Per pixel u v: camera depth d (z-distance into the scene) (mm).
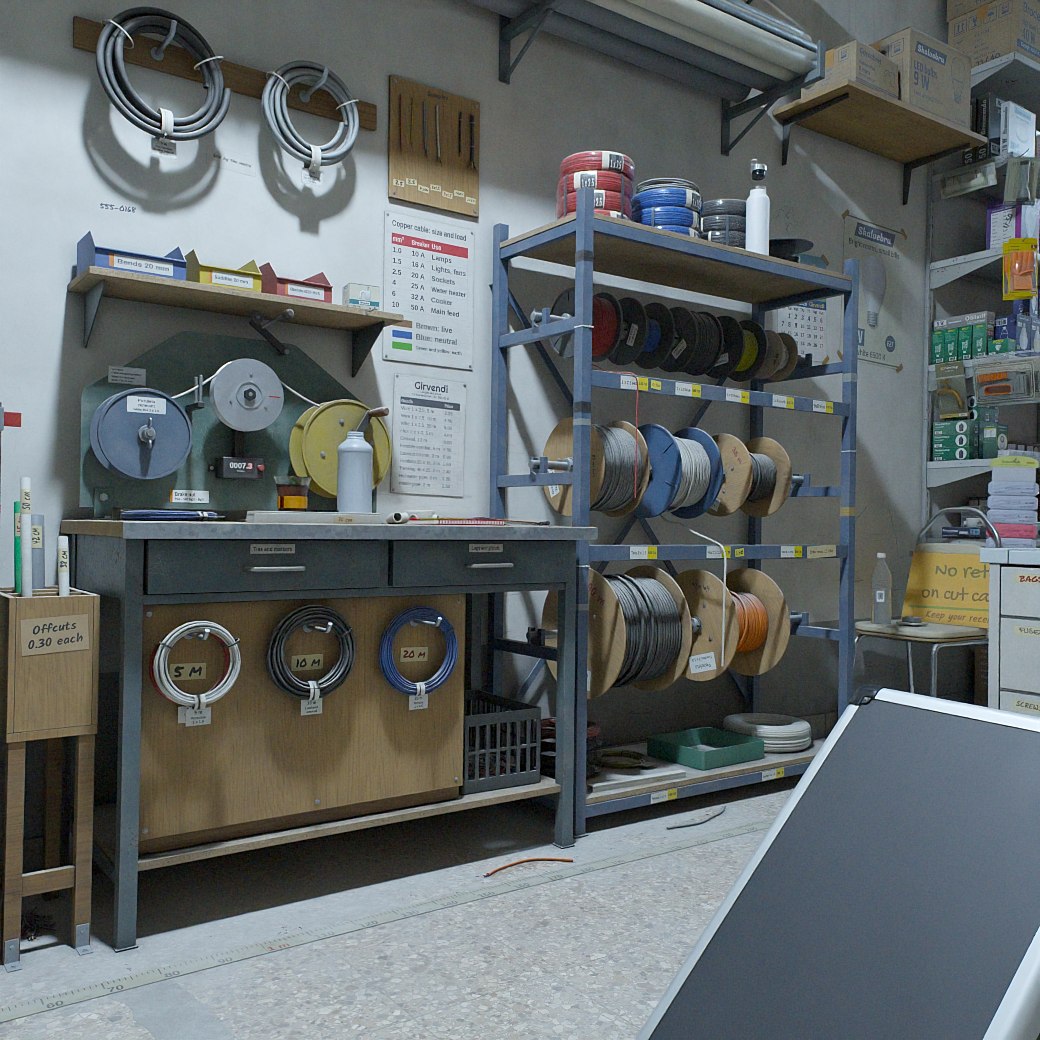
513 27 3061
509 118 3140
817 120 3897
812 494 3530
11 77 2325
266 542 2130
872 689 1240
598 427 2953
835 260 4093
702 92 3638
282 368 2591
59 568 2057
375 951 1983
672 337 3070
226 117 2616
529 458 3195
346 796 2290
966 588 4022
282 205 2706
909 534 4409
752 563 3744
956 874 987
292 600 2210
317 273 2765
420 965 1923
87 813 1999
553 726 3100
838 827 1121
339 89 2708
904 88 3827
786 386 3923
